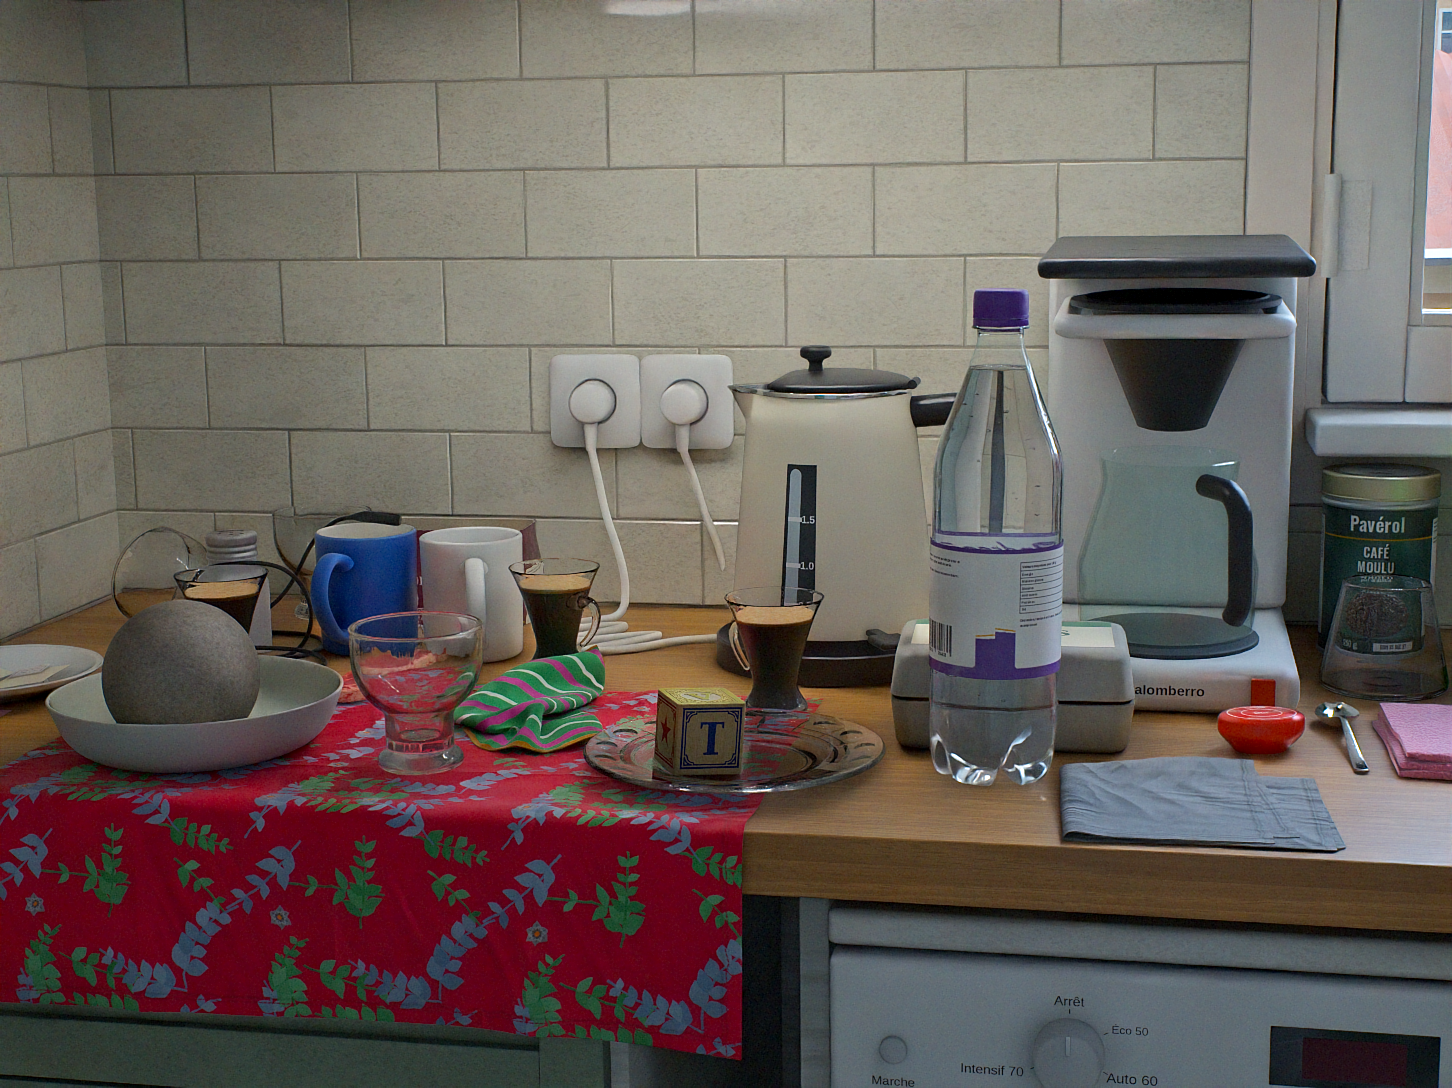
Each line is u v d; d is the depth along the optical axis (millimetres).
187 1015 1331
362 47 1790
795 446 1528
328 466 1863
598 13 1746
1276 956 1166
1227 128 1665
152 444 1893
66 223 1812
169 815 1261
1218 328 1380
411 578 1656
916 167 1718
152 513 1904
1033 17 1679
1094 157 1689
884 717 1443
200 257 1853
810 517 1526
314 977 1260
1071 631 1387
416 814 1235
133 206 1856
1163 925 1180
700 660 1620
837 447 1521
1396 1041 1153
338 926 1251
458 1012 1247
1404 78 1628
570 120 1766
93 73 1841
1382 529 1564
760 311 1764
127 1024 1332
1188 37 1659
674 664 1608
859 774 1307
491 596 1608
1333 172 1664
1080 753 1348
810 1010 1262
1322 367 1723
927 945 1205
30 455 1761
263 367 1859
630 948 1216
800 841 1191
